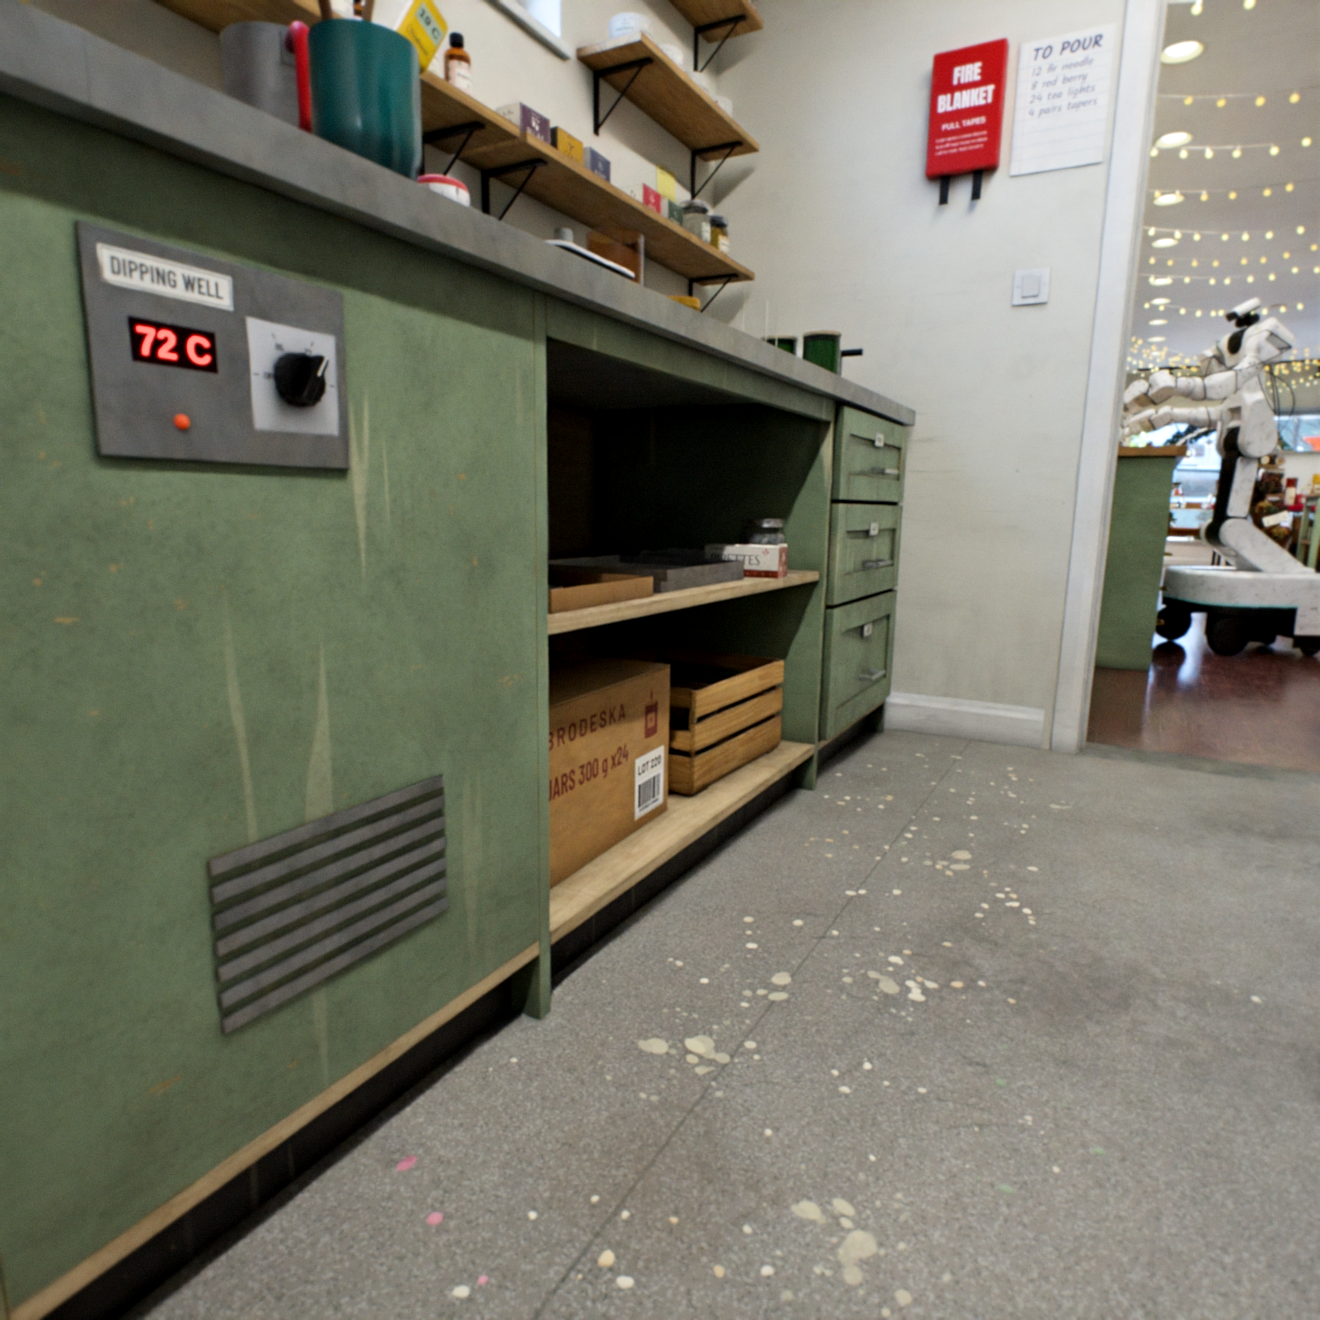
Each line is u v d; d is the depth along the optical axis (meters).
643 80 2.005
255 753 0.670
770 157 2.444
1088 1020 1.080
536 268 0.868
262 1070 0.706
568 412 1.973
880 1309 0.685
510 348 0.883
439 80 1.352
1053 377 2.178
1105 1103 0.929
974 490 2.310
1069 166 2.088
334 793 0.742
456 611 0.853
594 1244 0.741
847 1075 0.967
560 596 1.062
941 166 2.194
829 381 1.679
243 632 0.650
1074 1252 0.741
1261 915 1.372
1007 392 2.235
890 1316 0.679
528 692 0.970
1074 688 2.249
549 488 1.940
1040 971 1.193
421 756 0.831
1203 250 5.901
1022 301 2.178
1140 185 2.035
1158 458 3.353
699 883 1.454
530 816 0.998
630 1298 0.691
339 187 0.655
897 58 2.244
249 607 0.652
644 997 1.114
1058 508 2.217
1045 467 2.217
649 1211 0.776
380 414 0.744
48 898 0.548
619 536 2.087
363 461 0.733
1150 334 8.686
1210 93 3.703
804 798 1.889
